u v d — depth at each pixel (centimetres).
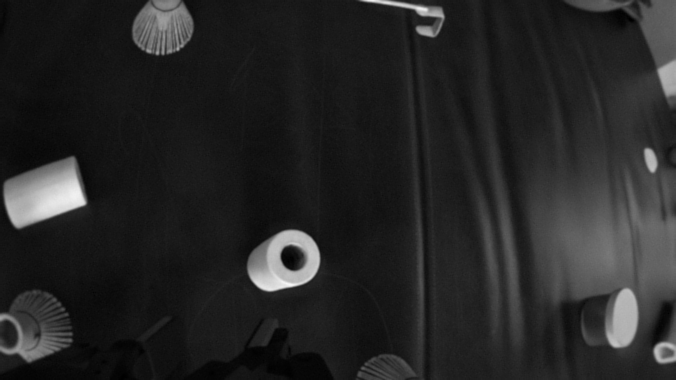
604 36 87.3
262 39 45.9
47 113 33.9
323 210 43.8
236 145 41.8
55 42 35.5
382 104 50.2
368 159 47.5
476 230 51.2
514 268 53.1
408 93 52.3
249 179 41.4
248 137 42.5
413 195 48.7
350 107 48.3
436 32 55.4
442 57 56.8
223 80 42.8
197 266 37.2
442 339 45.4
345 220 44.7
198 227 38.2
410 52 54.6
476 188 52.9
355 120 48.1
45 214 29.6
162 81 40.0
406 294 45.0
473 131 55.6
